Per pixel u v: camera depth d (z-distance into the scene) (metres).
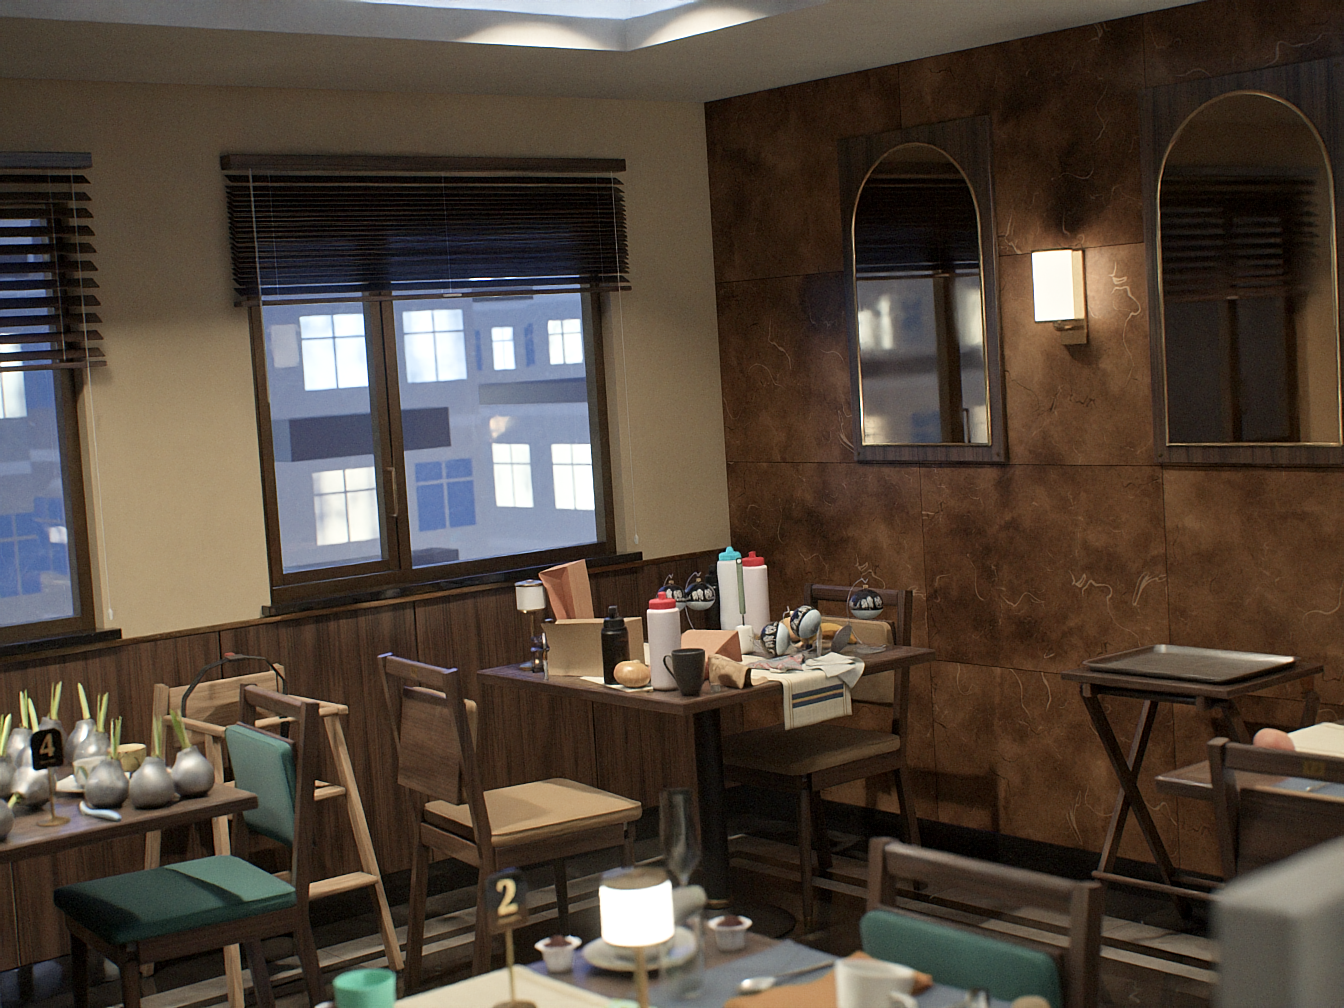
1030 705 5.865
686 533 6.701
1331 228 4.925
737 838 6.534
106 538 5.397
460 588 6.108
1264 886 1.057
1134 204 5.406
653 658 5.060
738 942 2.878
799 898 5.795
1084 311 5.558
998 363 5.802
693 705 4.900
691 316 6.696
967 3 4.979
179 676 5.526
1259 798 3.472
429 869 6.058
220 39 4.813
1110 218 5.472
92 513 5.388
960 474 5.988
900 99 6.026
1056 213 5.613
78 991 4.592
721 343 6.764
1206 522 5.328
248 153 5.643
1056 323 5.541
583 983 2.776
